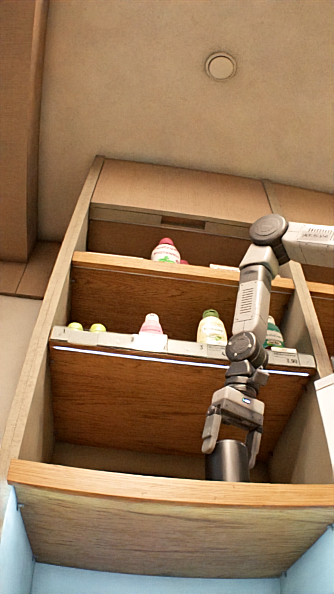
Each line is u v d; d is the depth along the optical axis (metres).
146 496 0.730
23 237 1.812
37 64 1.462
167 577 1.051
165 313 1.395
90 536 0.891
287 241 1.112
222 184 1.746
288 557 0.978
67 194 1.893
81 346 1.042
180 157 1.797
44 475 0.726
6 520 0.717
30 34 1.313
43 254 1.946
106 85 1.608
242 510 0.807
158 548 0.924
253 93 1.628
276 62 1.547
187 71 1.578
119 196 1.559
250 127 1.715
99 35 1.484
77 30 1.467
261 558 0.974
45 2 1.343
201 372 1.112
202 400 1.176
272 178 1.849
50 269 1.879
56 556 0.982
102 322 1.418
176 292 1.347
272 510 0.811
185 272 1.296
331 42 1.483
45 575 1.000
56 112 1.668
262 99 1.642
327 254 1.057
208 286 1.334
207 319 1.243
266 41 1.497
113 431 1.261
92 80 1.594
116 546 0.922
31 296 1.752
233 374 0.961
